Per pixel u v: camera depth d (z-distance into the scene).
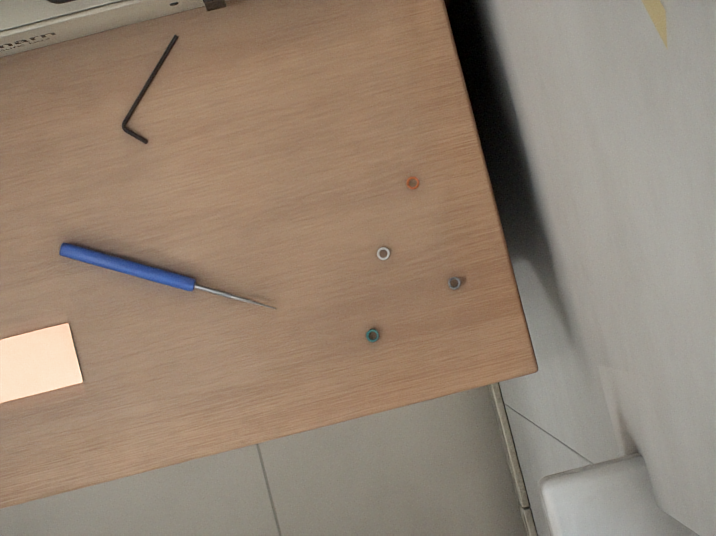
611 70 0.744
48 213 1.094
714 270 0.639
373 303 1.093
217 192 1.095
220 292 1.086
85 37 1.098
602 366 1.015
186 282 1.083
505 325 1.092
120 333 1.092
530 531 1.890
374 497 1.966
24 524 1.966
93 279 1.093
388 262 1.093
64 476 1.090
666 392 0.814
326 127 1.096
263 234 1.094
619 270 0.861
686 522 0.852
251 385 1.091
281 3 1.098
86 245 1.094
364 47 1.097
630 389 0.926
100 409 1.091
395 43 1.097
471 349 1.092
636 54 0.682
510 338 1.092
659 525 0.939
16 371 1.090
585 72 0.813
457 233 1.094
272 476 1.967
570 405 1.239
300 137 1.096
